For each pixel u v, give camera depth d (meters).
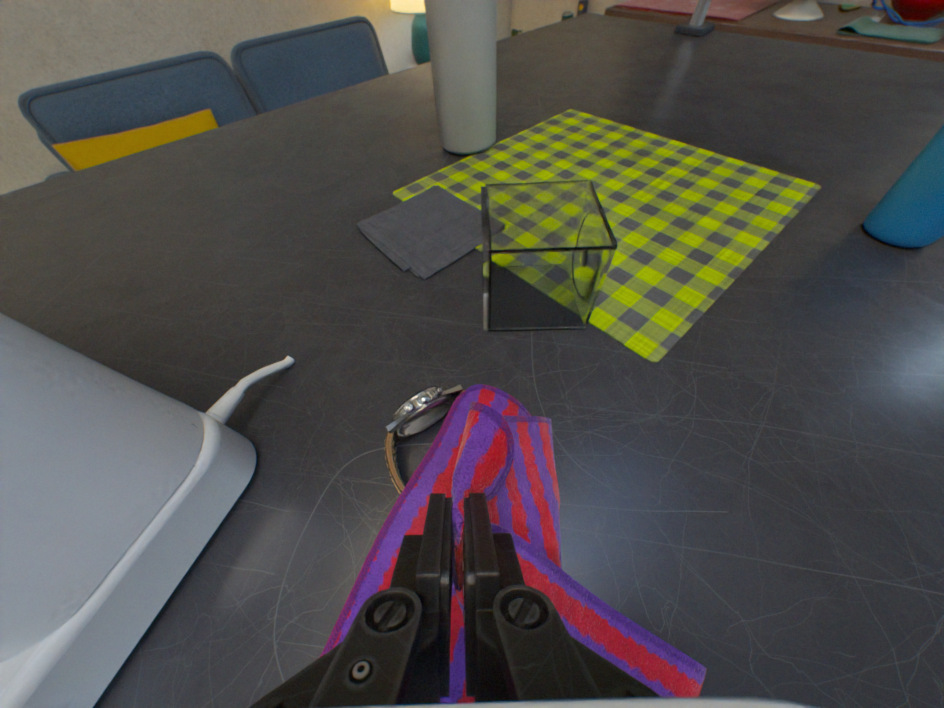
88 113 0.896
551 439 0.192
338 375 0.241
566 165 0.403
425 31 1.408
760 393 0.218
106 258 0.337
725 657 0.145
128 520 0.139
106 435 0.128
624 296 0.272
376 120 0.515
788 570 0.162
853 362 0.228
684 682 0.131
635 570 0.165
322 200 0.384
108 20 1.005
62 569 0.123
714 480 0.188
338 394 0.232
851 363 0.228
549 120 0.482
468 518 0.093
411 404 0.177
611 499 0.184
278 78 1.111
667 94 0.523
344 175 0.416
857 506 0.177
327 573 0.170
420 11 1.310
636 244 0.310
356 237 0.339
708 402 0.216
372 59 1.258
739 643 0.148
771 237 0.307
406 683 0.052
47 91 0.862
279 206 0.380
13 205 0.410
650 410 0.214
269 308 0.284
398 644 0.056
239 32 1.200
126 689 0.148
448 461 0.174
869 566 0.162
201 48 1.162
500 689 0.060
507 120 0.492
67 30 0.969
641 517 0.179
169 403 0.160
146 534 0.146
